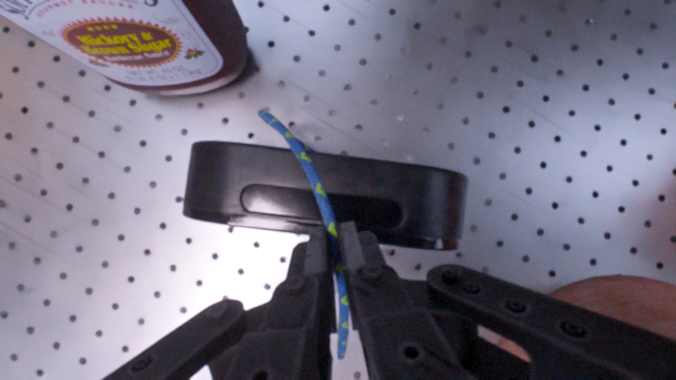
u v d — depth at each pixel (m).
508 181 0.242
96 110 0.241
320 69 0.244
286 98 0.243
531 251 0.240
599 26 0.246
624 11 0.251
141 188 0.240
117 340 0.236
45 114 0.241
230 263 0.238
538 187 0.241
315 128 0.242
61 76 0.242
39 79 0.242
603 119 0.244
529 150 0.242
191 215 0.160
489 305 0.059
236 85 0.243
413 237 0.153
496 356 0.069
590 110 0.244
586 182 0.242
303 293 0.072
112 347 0.235
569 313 0.054
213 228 0.239
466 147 0.242
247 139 0.241
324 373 0.072
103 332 0.236
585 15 0.246
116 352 0.235
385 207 0.152
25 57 0.242
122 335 0.236
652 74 0.245
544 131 0.243
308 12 0.245
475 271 0.070
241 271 0.245
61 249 0.238
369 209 0.152
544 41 0.246
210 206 0.155
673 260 0.240
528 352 0.053
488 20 0.246
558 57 0.245
